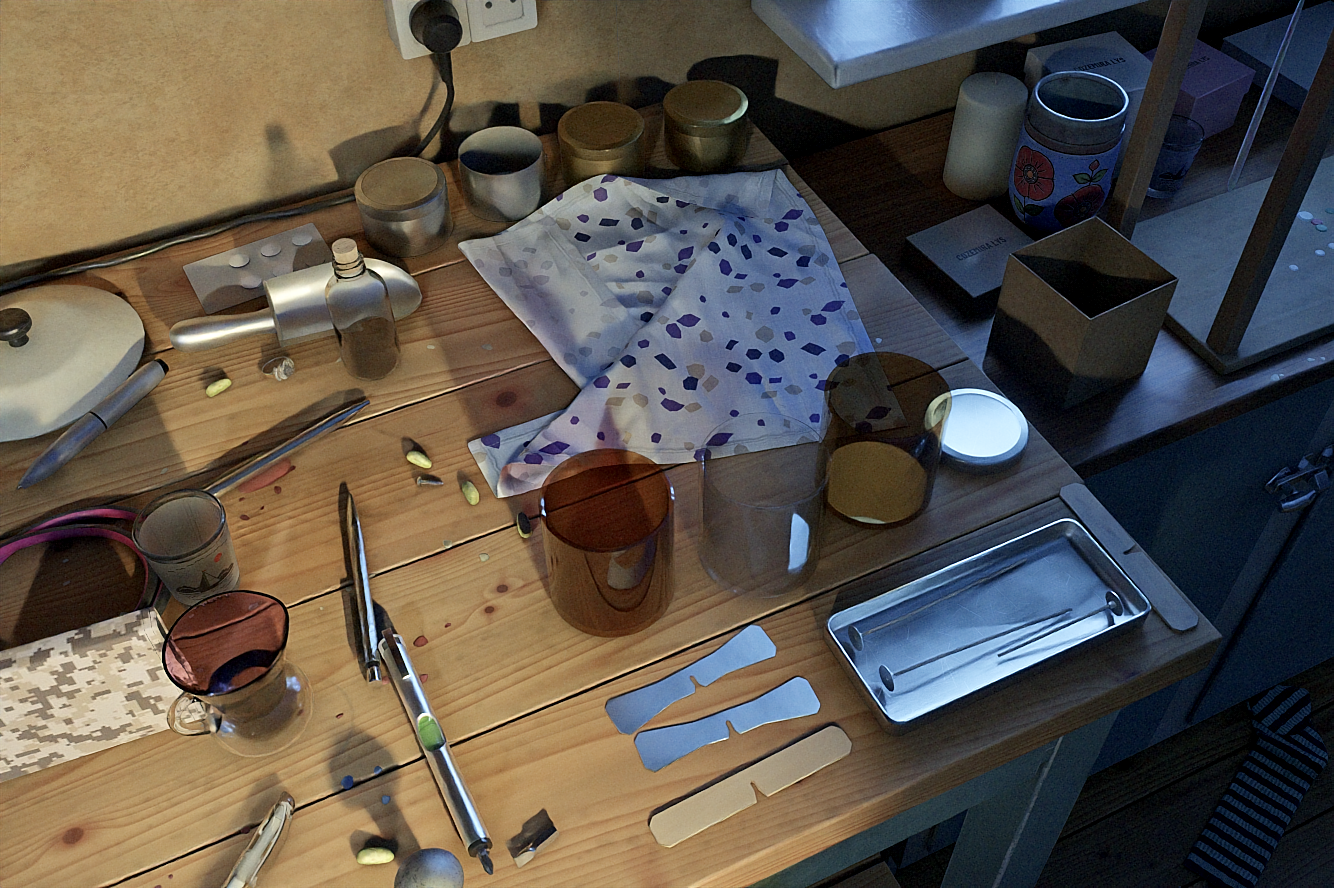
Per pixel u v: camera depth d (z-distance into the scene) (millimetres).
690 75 1088
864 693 672
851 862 763
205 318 849
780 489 781
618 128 964
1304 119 836
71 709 632
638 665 698
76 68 861
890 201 1137
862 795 644
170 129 919
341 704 683
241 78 916
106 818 641
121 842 632
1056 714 674
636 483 786
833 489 780
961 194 1136
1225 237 1078
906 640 703
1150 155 991
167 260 937
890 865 1508
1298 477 1150
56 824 639
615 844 628
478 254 926
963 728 668
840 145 1196
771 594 728
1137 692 703
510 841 630
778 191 982
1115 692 687
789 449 803
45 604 730
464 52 980
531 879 616
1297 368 987
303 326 883
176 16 866
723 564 743
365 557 742
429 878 569
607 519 767
